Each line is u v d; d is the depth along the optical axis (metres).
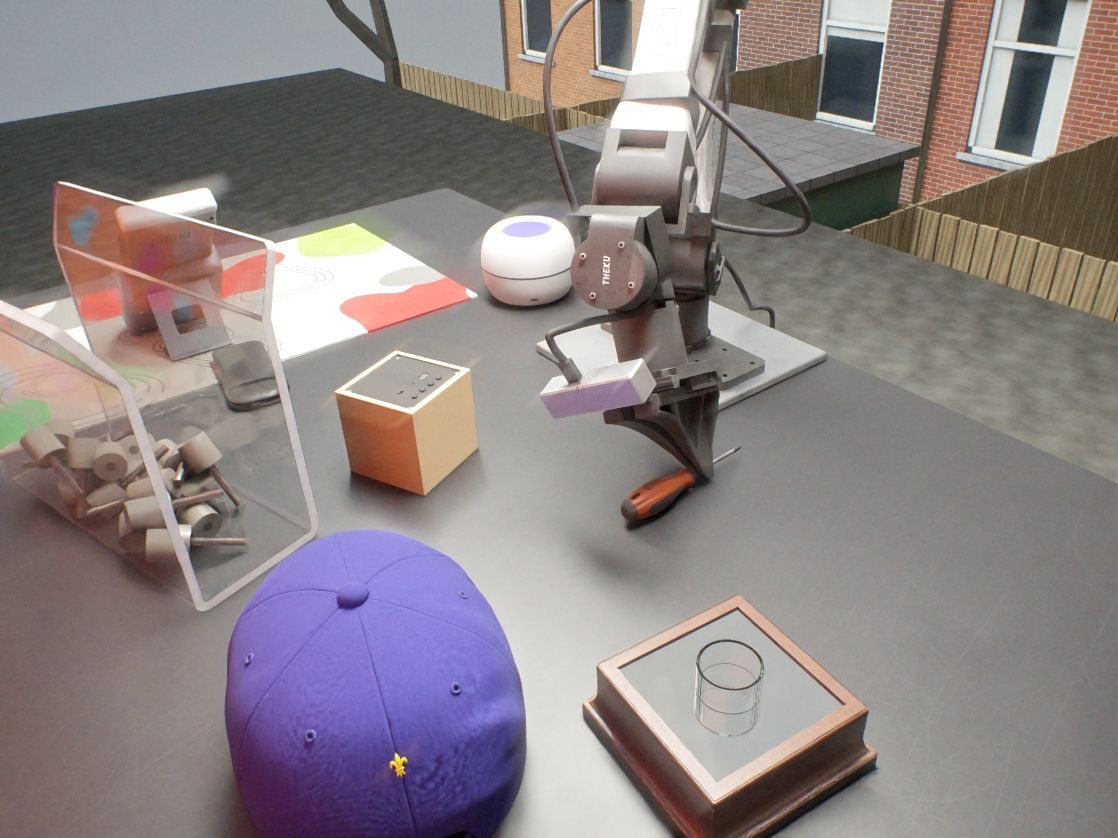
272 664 0.483
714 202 0.842
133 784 0.545
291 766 0.451
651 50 0.725
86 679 0.619
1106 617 0.627
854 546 0.704
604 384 0.655
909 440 0.826
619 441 0.846
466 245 1.304
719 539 0.718
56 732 0.581
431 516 0.760
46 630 0.662
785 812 0.499
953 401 2.541
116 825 0.521
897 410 0.871
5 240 4.080
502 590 0.678
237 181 4.717
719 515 0.744
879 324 2.973
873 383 0.917
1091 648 0.604
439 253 1.282
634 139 0.731
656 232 0.679
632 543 0.718
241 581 0.691
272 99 6.451
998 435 0.827
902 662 0.601
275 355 0.656
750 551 0.704
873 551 0.698
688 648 0.559
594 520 0.746
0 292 3.547
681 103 0.709
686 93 0.703
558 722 0.571
